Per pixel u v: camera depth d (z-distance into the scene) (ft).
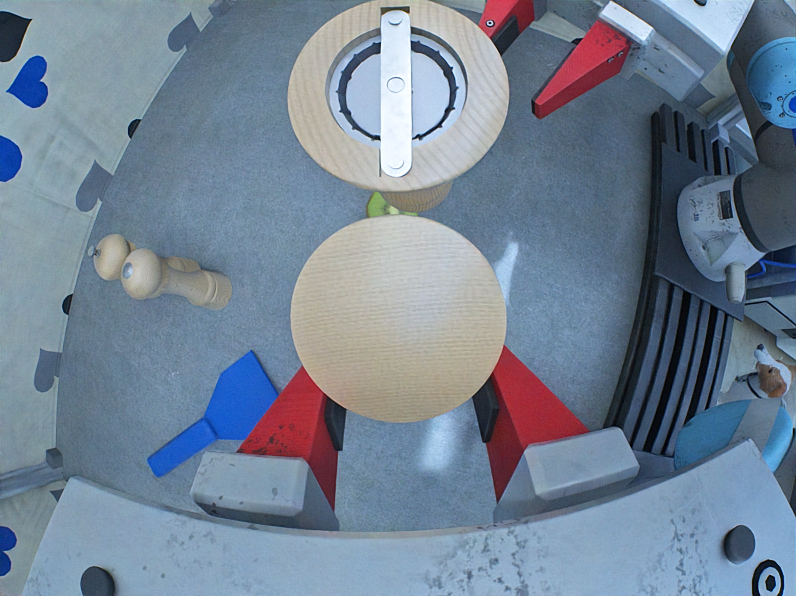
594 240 1.108
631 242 1.093
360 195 1.194
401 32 0.185
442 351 0.227
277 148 1.248
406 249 0.215
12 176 0.732
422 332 0.226
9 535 0.557
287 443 0.202
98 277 1.276
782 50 0.169
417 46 0.197
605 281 1.089
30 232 0.924
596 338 1.071
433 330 0.225
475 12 1.266
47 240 1.040
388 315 0.225
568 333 1.082
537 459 0.165
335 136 0.203
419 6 0.175
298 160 1.233
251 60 1.331
